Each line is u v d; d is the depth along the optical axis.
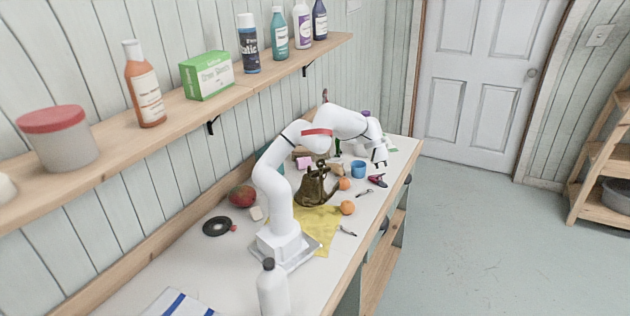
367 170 1.645
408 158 1.717
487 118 2.955
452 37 2.794
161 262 1.223
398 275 2.234
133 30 1.007
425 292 2.116
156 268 1.201
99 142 0.868
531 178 2.895
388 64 3.055
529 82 2.670
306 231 1.316
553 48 2.417
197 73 1.019
